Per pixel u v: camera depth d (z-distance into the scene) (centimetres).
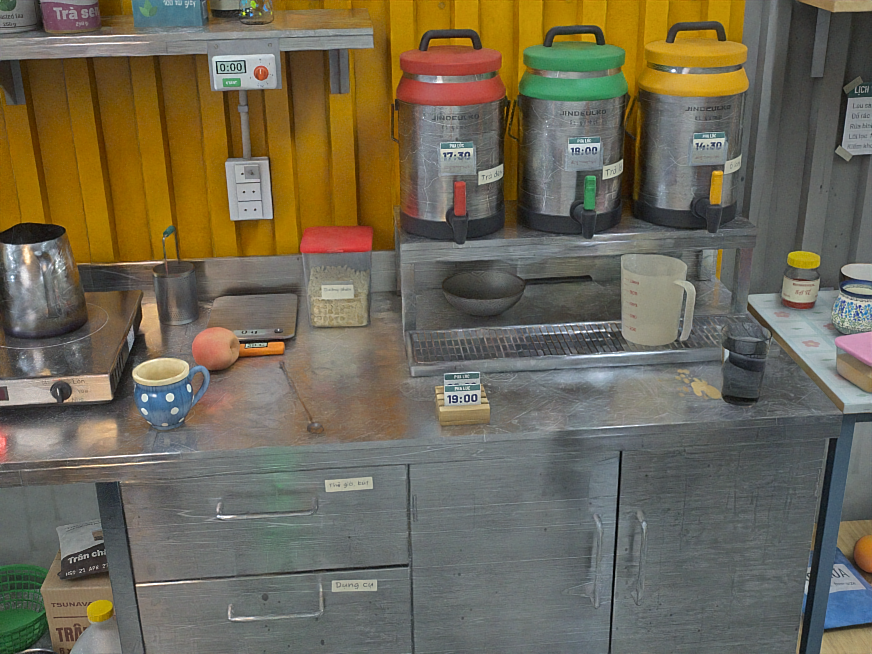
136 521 176.1
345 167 224.1
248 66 185.9
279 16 203.0
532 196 205.7
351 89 218.1
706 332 204.1
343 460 174.2
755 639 197.0
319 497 177.4
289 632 187.3
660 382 190.6
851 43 225.6
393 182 227.2
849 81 228.7
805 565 191.6
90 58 212.6
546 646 193.4
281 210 226.4
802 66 226.6
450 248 202.8
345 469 175.8
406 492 178.7
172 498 175.1
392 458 174.9
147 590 181.4
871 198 237.1
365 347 206.1
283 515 173.3
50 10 186.4
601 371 195.0
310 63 217.5
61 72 213.9
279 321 213.6
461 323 215.8
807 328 223.2
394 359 201.0
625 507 183.5
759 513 186.4
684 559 188.7
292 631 187.3
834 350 213.3
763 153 230.9
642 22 218.8
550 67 194.8
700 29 201.2
